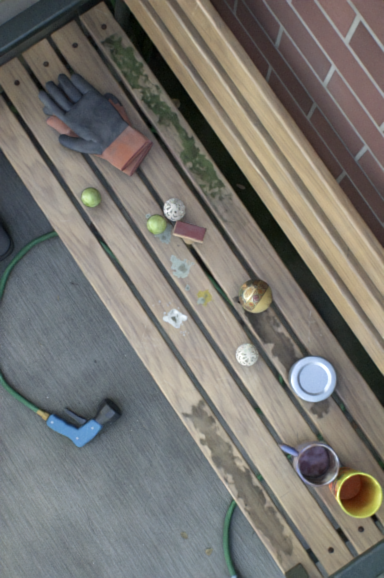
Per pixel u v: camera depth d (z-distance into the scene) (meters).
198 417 1.439
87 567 1.835
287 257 1.901
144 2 1.312
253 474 1.430
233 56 1.123
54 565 1.836
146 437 1.862
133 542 1.840
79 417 1.842
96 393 1.872
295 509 1.424
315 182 1.123
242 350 1.395
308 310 1.457
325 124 1.182
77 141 1.446
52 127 1.488
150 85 1.496
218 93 1.243
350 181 1.238
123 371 1.876
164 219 1.432
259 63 1.293
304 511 1.423
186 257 1.466
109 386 1.873
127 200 1.476
